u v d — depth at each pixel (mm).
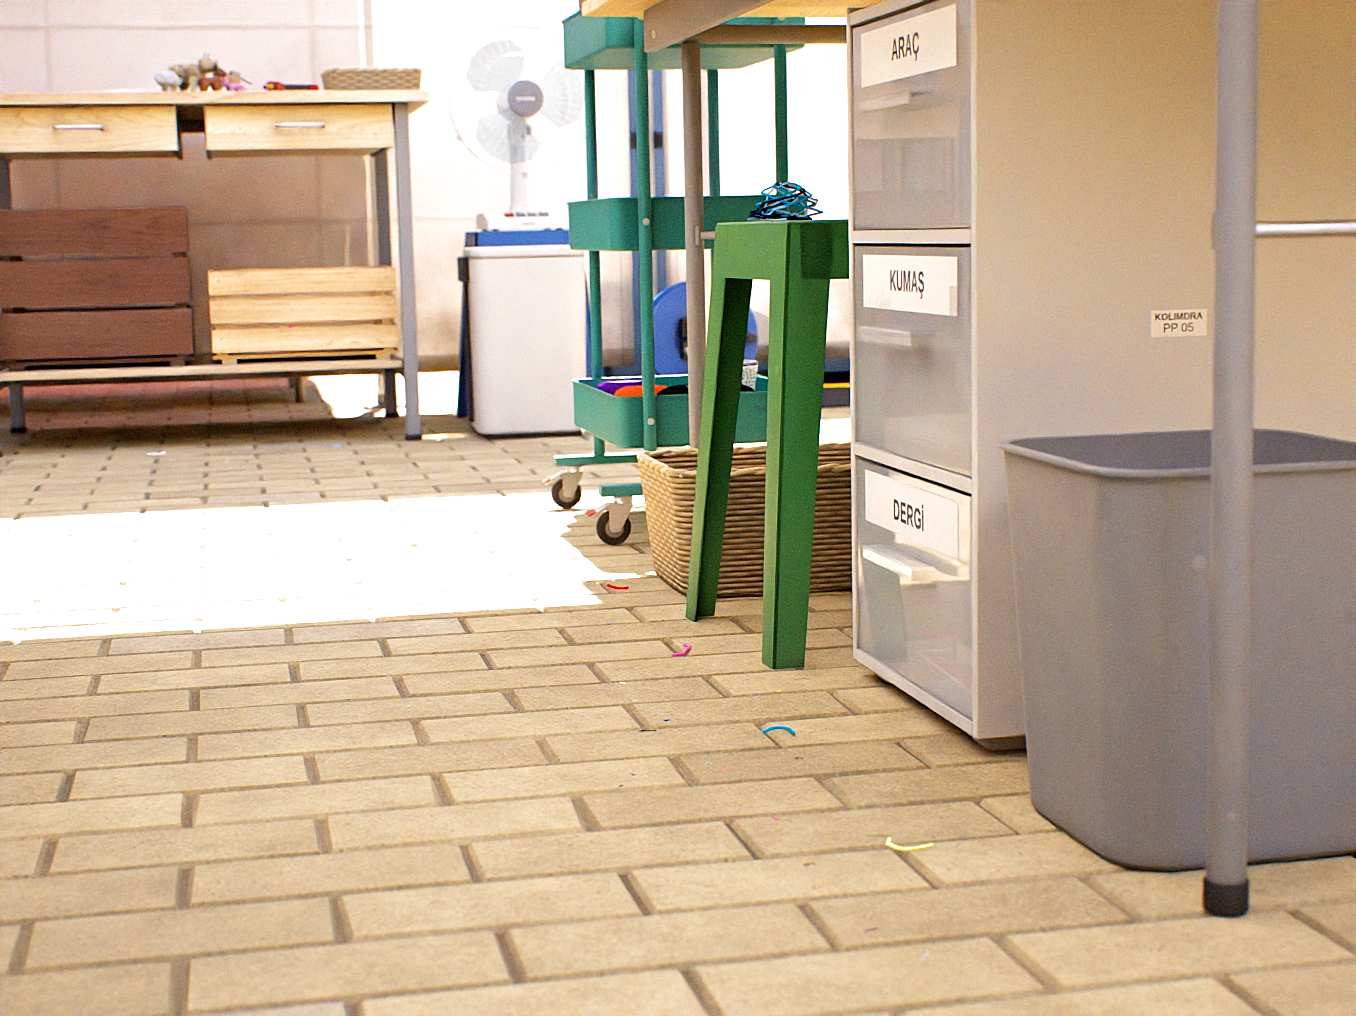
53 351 4392
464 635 2313
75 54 4950
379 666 2156
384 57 5106
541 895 1400
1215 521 1298
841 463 2753
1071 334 1701
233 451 4374
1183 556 1372
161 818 1605
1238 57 1253
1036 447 1581
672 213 2923
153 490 3721
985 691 1724
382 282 4522
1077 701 1457
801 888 1404
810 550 2103
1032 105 1669
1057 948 1275
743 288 2329
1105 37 1675
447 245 5197
